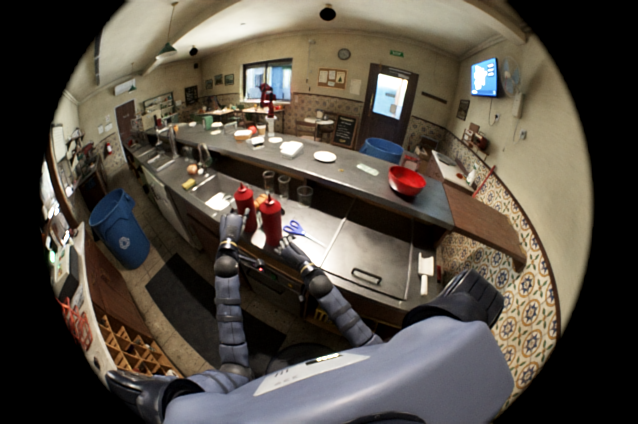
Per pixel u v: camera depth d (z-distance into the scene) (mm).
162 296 1070
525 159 587
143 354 415
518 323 291
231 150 1009
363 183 811
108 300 401
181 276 1301
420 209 696
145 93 2896
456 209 729
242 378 228
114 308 420
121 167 2983
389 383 57
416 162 816
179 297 1129
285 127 4635
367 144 2281
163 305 1007
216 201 1122
